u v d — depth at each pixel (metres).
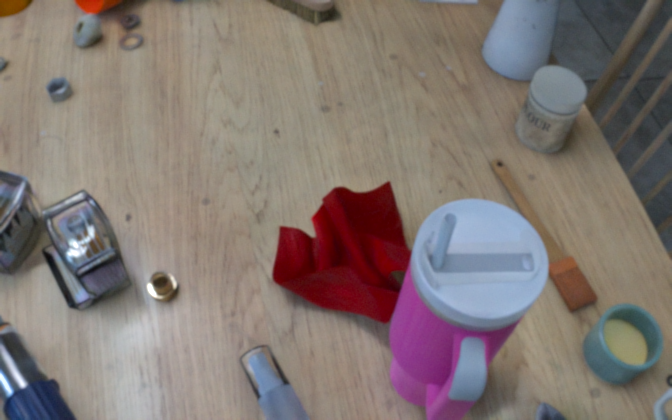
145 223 0.698
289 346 0.623
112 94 0.807
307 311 0.644
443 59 0.852
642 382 0.602
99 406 0.583
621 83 1.938
